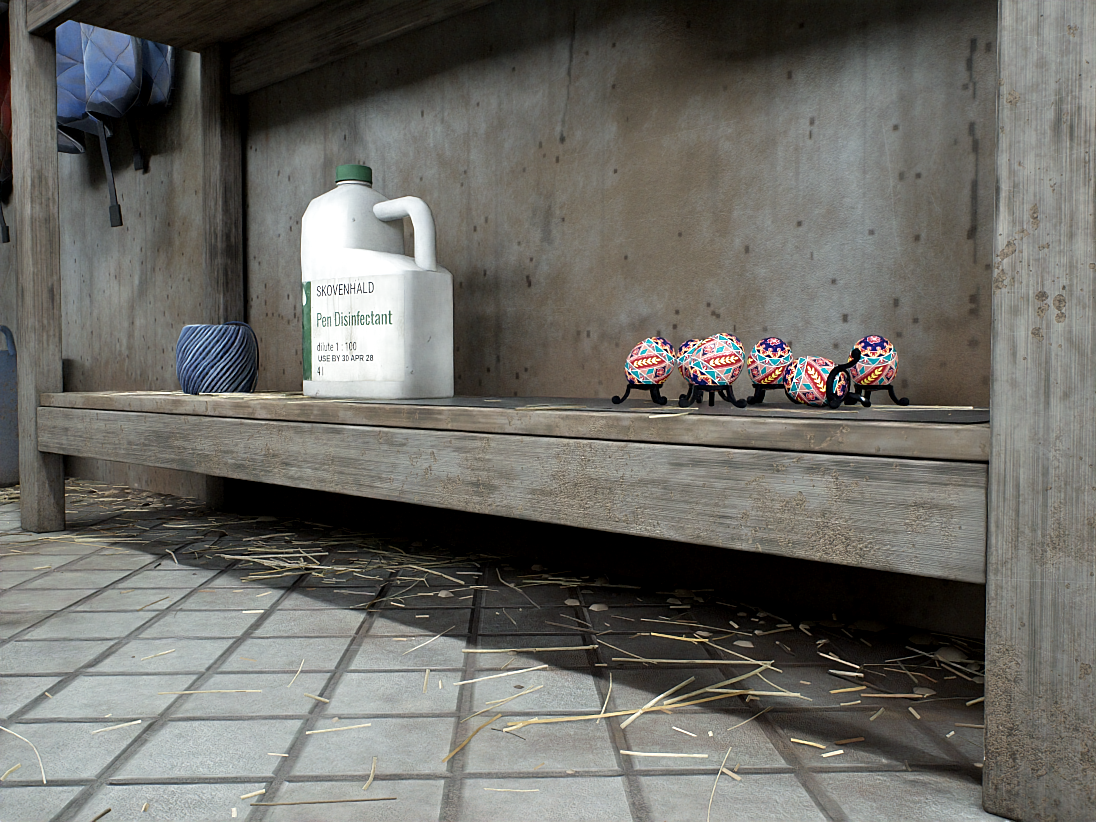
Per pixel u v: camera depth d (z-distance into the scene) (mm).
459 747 646
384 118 1498
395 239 1213
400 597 1084
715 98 1095
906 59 947
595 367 1226
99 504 1857
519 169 1306
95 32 1793
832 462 612
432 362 1150
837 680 793
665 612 1018
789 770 612
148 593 1105
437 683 784
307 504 1672
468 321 1383
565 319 1258
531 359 1302
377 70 1506
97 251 2216
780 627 958
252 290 1772
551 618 993
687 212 1126
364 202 1177
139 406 1279
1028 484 530
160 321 2019
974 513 554
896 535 585
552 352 1275
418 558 1316
